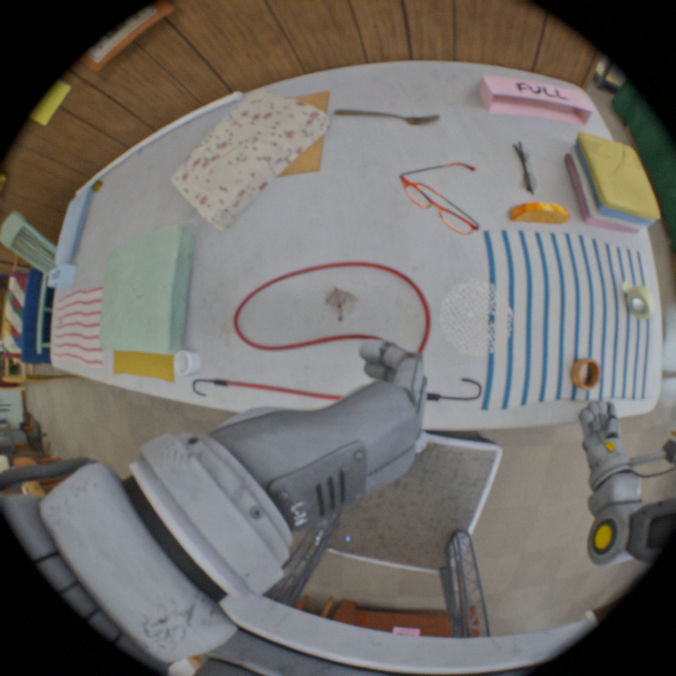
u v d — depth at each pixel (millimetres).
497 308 364
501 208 367
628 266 301
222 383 451
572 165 313
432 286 390
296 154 443
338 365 417
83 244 658
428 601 997
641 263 291
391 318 402
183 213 517
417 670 115
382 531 918
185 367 484
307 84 467
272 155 414
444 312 382
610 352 311
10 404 2098
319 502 90
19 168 386
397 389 117
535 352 348
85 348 605
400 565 888
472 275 377
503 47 304
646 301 251
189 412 1364
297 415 98
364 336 402
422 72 405
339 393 415
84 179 682
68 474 55
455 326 379
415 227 399
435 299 388
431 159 397
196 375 480
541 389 342
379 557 911
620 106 670
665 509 82
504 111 362
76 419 1768
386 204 412
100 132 483
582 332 328
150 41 250
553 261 344
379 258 410
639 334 293
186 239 470
